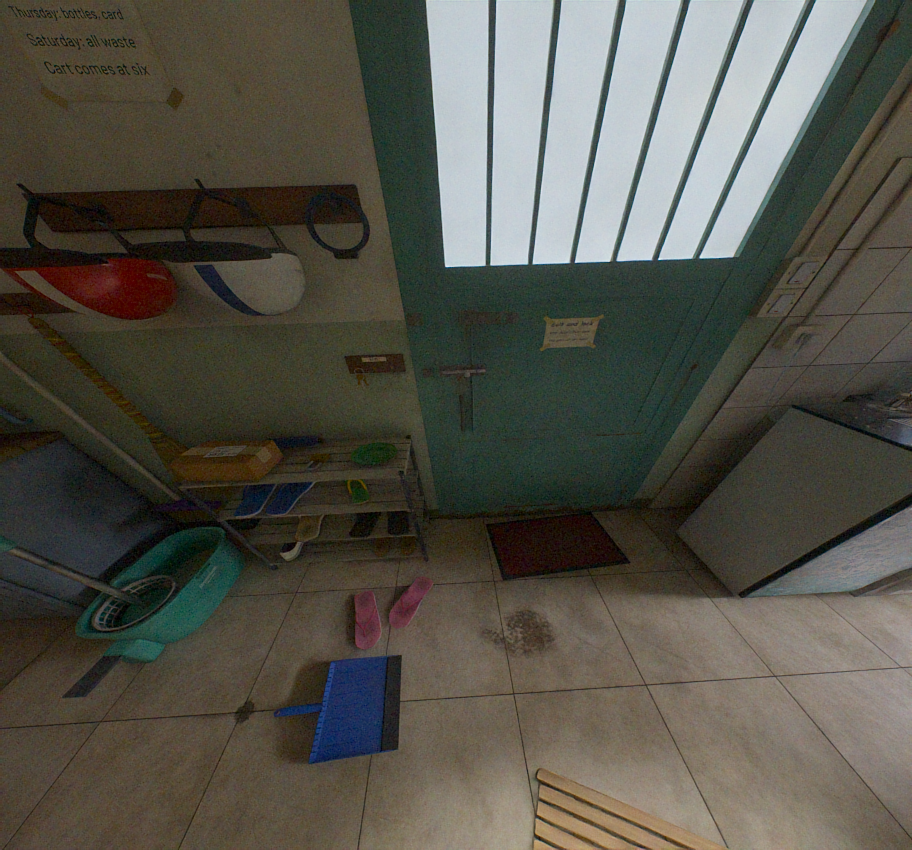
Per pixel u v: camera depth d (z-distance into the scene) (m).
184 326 0.789
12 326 0.767
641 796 0.698
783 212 0.677
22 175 0.575
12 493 0.896
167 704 0.879
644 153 0.599
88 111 0.523
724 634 1.001
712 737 0.782
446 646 0.995
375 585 1.201
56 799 0.721
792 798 0.688
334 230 0.660
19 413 0.953
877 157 0.619
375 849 0.644
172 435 1.048
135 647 0.926
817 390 1.041
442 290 0.760
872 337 0.905
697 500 1.508
